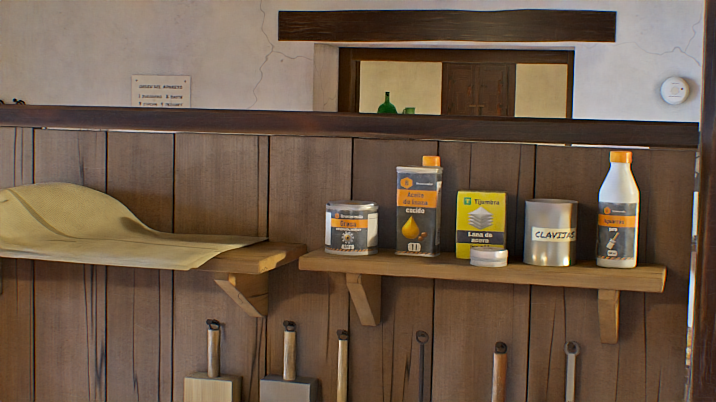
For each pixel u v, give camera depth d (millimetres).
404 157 2416
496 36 4892
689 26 4708
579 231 2331
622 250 2205
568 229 2226
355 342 2475
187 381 2522
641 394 2322
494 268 2190
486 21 4898
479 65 11023
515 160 2354
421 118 2385
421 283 2427
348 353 2492
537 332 2369
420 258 2297
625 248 2205
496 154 2364
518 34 4869
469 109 11022
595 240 2323
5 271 2692
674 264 2285
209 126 2511
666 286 2293
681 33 4717
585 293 2337
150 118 2547
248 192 2514
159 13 5255
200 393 2516
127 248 2286
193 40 5227
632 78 4777
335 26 5057
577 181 2324
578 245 2333
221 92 5214
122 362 2628
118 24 5307
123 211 2566
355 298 2352
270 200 2502
